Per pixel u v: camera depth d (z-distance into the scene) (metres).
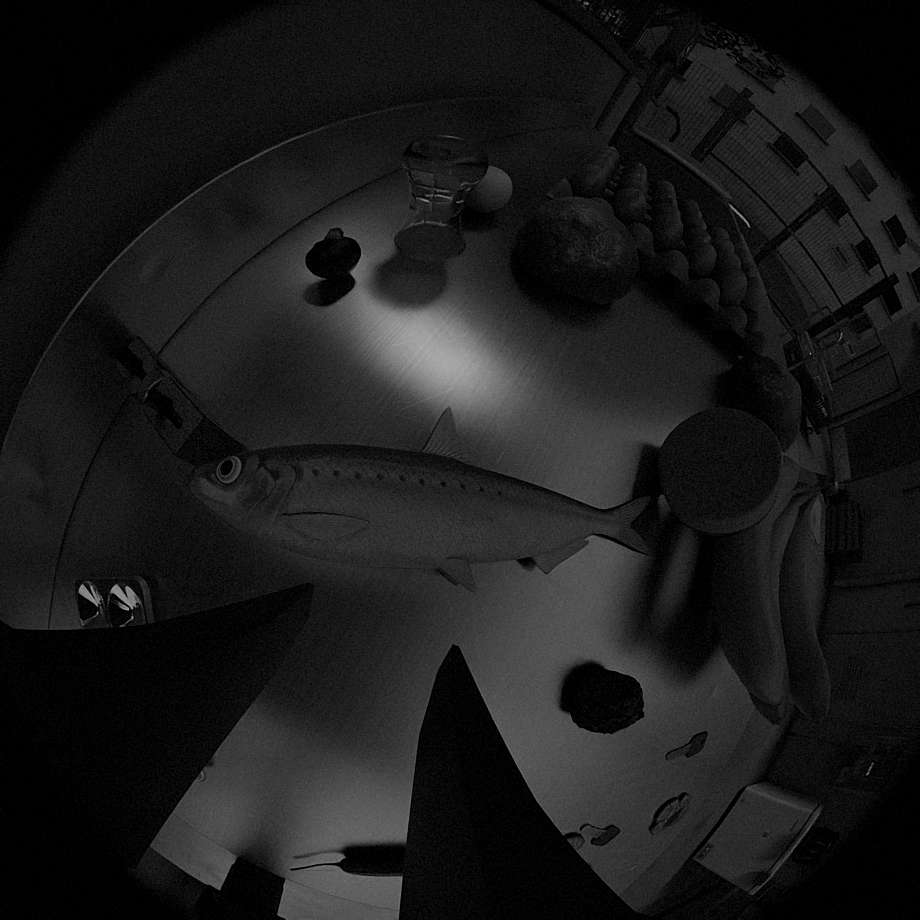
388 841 0.097
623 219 0.224
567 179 0.218
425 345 0.170
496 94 0.231
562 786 0.127
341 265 0.149
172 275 0.104
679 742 0.148
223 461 0.100
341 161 0.152
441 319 0.176
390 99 0.148
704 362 0.235
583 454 0.176
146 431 0.120
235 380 0.140
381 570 0.139
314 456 0.113
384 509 0.113
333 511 0.106
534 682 0.141
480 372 0.173
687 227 0.250
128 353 0.081
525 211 0.230
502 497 0.136
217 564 0.119
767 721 1.155
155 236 0.074
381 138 0.159
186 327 0.137
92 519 0.097
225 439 0.117
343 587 0.133
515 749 0.130
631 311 0.223
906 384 0.950
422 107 0.152
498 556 0.131
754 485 0.123
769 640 0.099
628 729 0.144
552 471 0.169
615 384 0.196
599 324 0.207
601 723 0.119
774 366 0.193
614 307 0.218
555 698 0.141
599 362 0.197
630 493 0.179
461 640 0.139
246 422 0.138
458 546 0.121
